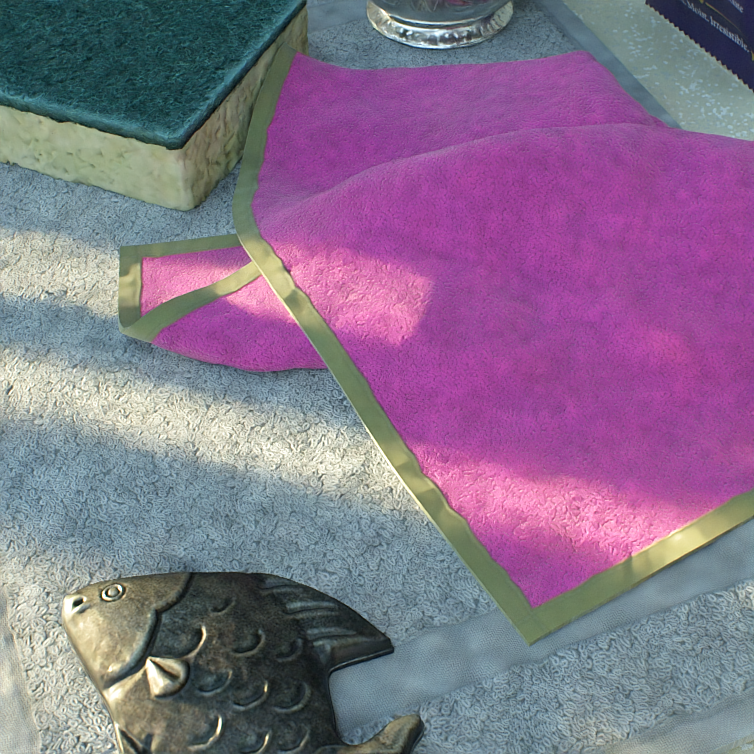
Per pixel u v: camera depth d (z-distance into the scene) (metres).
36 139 0.464
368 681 0.331
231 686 0.317
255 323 0.403
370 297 0.404
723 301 0.405
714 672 0.332
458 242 0.414
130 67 0.463
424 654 0.336
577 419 0.386
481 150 0.420
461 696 0.328
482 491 0.370
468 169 0.418
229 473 0.379
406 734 0.313
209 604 0.334
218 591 0.337
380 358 0.392
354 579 0.353
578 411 0.388
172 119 0.441
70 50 0.471
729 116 0.501
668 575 0.352
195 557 0.358
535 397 0.390
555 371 0.396
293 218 0.428
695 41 0.534
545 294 0.411
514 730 0.321
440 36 0.527
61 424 0.393
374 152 0.471
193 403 0.398
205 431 0.390
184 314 0.402
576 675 0.332
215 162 0.464
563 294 0.411
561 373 0.395
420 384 0.388
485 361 0.393
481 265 0.413
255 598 0.338
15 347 0.415
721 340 0.398
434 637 0.340
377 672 0.333
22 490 0.376
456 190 0.417
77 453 0.385
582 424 0.385
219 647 0.324
